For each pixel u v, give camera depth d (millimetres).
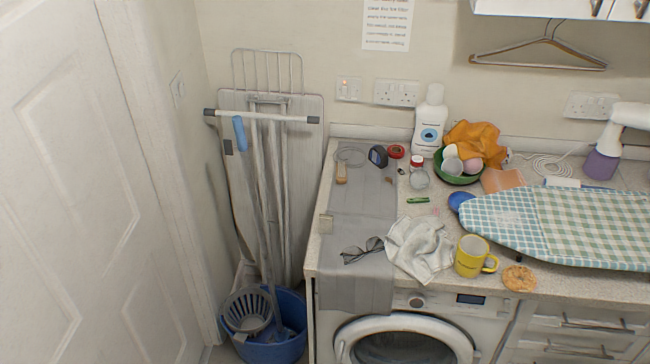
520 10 1108
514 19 1422
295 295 2028
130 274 1379
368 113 1705
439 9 1430
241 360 2071
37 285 991
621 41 1427
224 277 2099
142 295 1473
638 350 1428
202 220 1754
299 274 2238
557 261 1243
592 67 1434
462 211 1369
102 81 1157
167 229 1610
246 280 2383
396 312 1468
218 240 1967
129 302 1396
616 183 1592
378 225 1438
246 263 2360
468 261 1255
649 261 1236
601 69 1431
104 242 1232
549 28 1427
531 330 1428
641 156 1669
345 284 1341
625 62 1467
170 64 1375
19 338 952
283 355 1949
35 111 942
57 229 1035
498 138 1693
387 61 1562
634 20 1092
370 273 1311
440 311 1431
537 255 1256
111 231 1262
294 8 1483
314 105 1673
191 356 1954
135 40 1167
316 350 1700
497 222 1338
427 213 1486
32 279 975
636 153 1664
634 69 1479
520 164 1664
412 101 1612
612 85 1522
